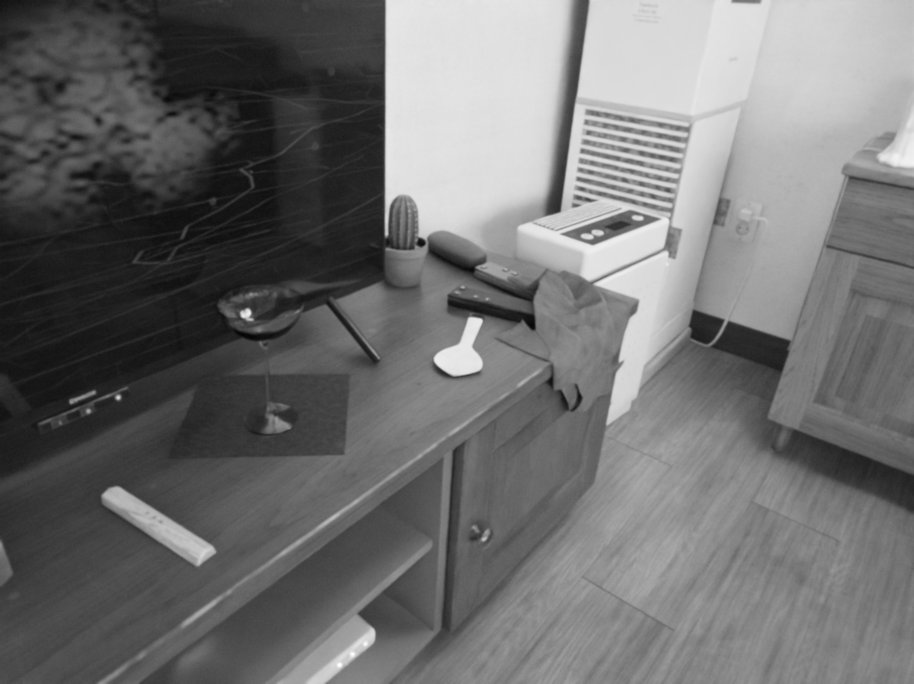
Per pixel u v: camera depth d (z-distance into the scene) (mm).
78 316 698
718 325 2112
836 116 1726
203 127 737
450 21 1330
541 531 1269
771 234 1925
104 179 671
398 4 1208
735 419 1797
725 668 1134
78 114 632
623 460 1615
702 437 1717
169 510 694
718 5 1426
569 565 1315
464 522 983
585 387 1120
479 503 1002
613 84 1609
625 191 1705
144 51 660
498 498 1061
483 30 1418
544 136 1757
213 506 702
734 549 1378
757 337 2049
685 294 1972
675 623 1209
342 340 1031
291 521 690
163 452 774
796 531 1434
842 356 1468
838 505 1515
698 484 1552
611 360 1151
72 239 666
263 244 856
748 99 1839
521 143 1682
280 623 850
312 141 862
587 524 1418
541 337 1068
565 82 1749
